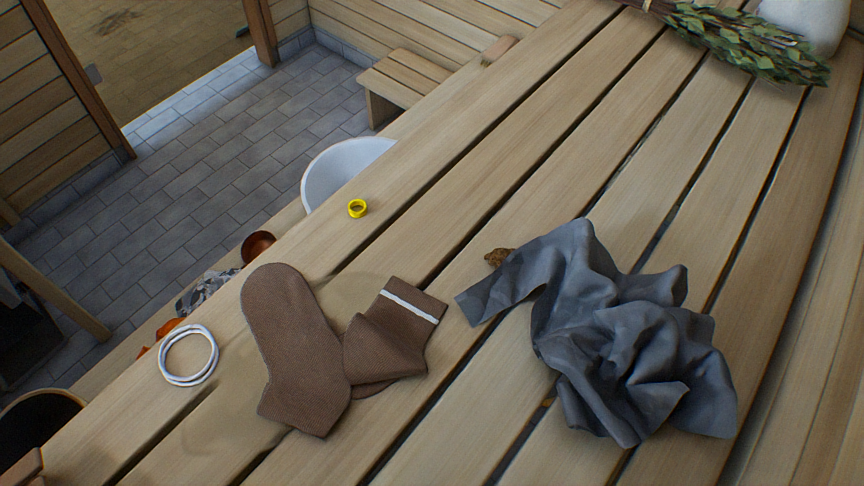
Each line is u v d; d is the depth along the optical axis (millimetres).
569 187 697
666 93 821
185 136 2068
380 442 501
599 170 717
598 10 963
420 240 642
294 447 496
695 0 996
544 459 493
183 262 1715
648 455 495
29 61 1444
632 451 508
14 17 1330
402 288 598
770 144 759
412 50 2013
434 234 648
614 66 858
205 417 510
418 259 626
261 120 2125
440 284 606
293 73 2310
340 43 2327
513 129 762
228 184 1920
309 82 2273
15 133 1528
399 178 702
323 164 1197
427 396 529
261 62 2357
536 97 805
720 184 707
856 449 254
